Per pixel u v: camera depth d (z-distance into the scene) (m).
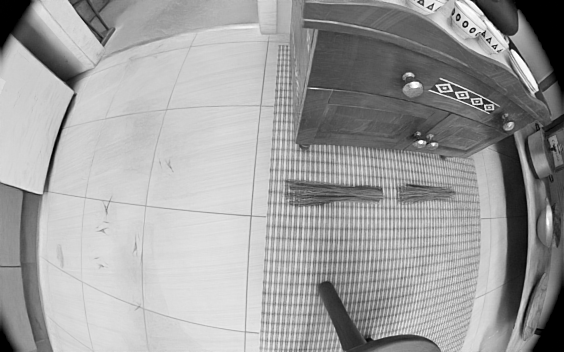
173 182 0.577
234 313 0.500
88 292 0.497
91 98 0.672
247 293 0.514
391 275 0.507
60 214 0.558
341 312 0.364
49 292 0.480
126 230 0.547
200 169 0.583
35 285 0.448
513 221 0.518
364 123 0.379
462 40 0.156
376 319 0.480
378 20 0.133
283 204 0.555
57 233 0.541
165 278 0.519
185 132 0.609
